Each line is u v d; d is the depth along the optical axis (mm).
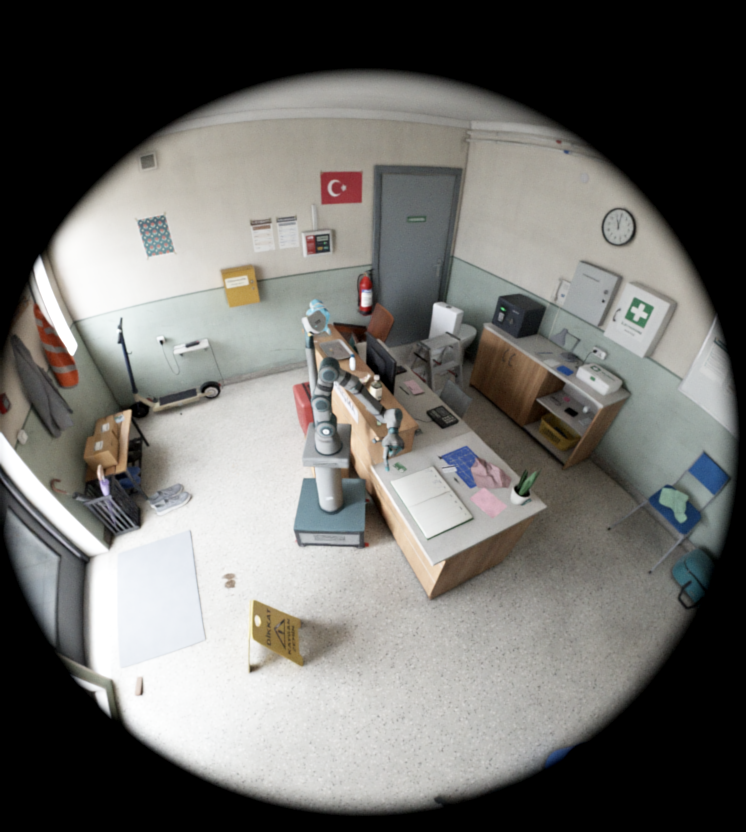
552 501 2777
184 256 2874
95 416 2834
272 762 1512
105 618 2005
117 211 2370
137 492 2638
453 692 1788
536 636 2001
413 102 2085
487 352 3498
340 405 2730
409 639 2011
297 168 2776
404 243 3705
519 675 1839
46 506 1868
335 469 2031
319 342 2695
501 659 1911
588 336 2796
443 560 1637
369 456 2407
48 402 1884
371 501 2768
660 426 2414
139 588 2174
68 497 2041
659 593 2142
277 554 2418
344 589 2241
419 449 2174
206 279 3099
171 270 2901
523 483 1854
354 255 3579
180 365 3550
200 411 3597
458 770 1487
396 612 2133
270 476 2950
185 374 3644
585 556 2400
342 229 3334
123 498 2384
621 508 2712
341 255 3519
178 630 1993
